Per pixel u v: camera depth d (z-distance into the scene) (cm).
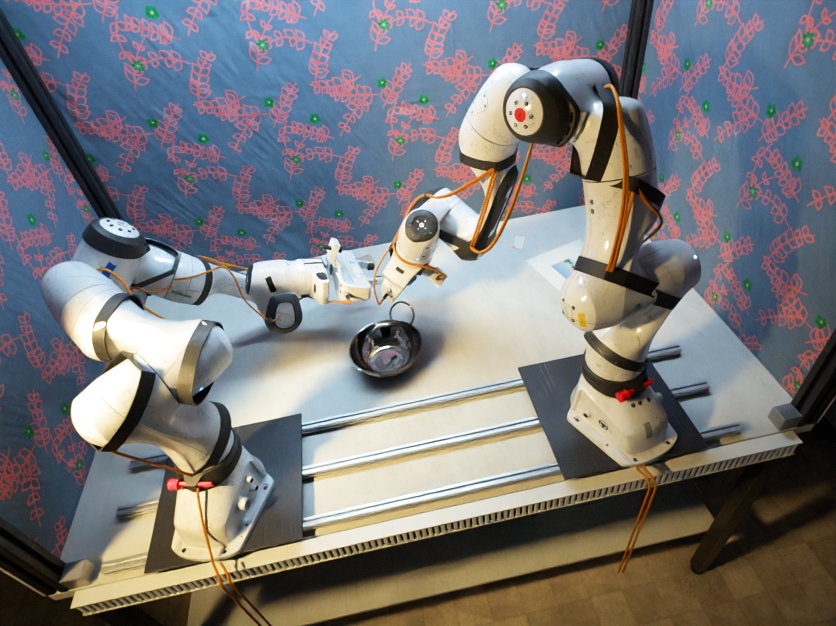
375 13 125.5
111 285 90.9
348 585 147.0
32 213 115.2
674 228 142.2
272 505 102.9
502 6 129.4
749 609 152.3
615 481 102.1
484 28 132.0
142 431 80.3
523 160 158.4
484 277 151.4
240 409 125.1
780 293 108.6
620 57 143.0
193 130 135.8
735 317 124.4
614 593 159.2
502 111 87.7
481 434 110.4
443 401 118.6
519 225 168.7
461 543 152.2
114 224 97.7
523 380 119.0
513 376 123.5
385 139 146.5
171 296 112.9
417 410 119.0
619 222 76.0
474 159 96.6
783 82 97.3
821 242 96.1
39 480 101.2
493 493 102.6
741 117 109.6
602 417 103.0
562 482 103.1
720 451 104.3
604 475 103.2
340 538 99.6
